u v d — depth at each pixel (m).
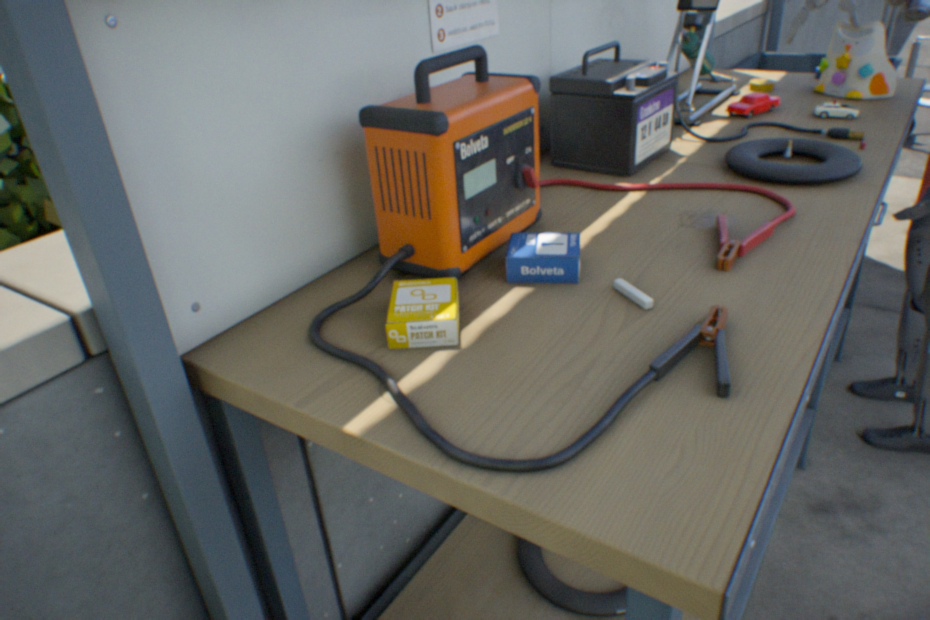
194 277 0.804
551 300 0.881
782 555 1.587
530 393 0.708
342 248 1.006
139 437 0.825
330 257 0.989
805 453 1.809
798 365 0.723
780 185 1.197
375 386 0.736
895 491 1.739
